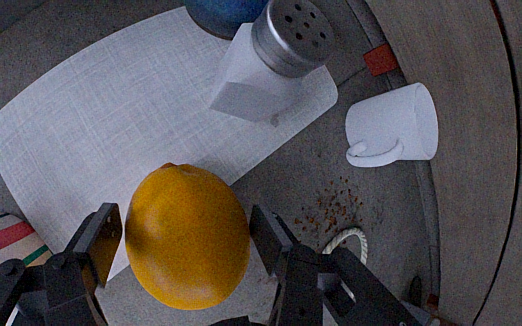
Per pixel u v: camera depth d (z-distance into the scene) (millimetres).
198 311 143
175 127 136
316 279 60
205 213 83
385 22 178
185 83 139
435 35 143
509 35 80
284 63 78
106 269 60
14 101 76
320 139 205
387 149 183
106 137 113
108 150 114
